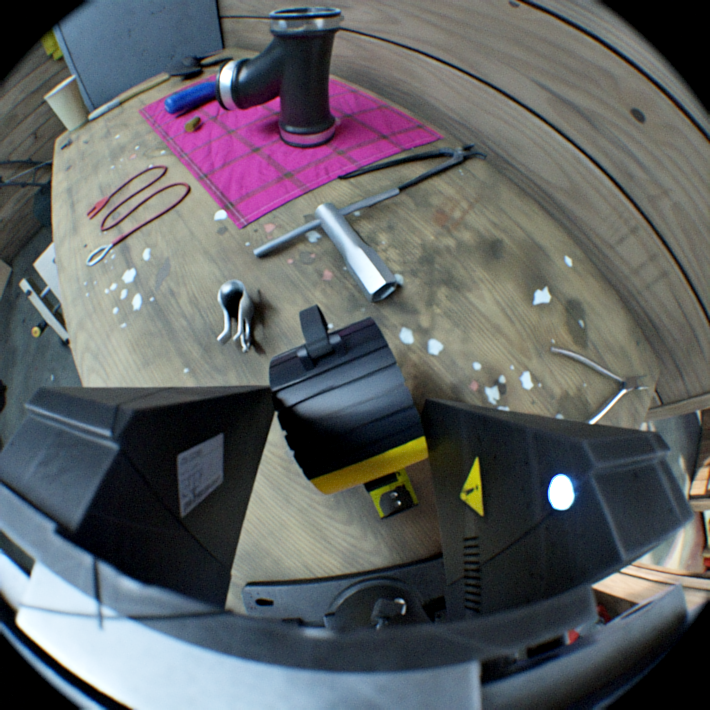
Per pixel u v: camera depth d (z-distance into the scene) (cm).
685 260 16.4
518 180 31.4
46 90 59.3
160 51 40.1
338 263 25.3
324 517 19.2
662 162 12.9
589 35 9.1
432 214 27.9
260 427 10.1
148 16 27.1
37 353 105.9
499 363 23.4
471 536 6.1
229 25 42.1
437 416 10.4
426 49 24.9
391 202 28.0
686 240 15.1
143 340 22.3
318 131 28.0
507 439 5.5
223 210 26.6
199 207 26.9
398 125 33.1
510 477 5.1
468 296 25.1
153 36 34.2
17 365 102.5
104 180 28.8
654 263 20.7
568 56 13.0
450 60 24.3
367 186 28.6
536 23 12.1
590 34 8.7
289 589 16.4
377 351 10.6
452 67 25.6
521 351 23.9
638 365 24.5
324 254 25.5
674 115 7.9
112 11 18.5
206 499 5.6
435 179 29.8
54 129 87.3
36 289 81.3
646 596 40.8
